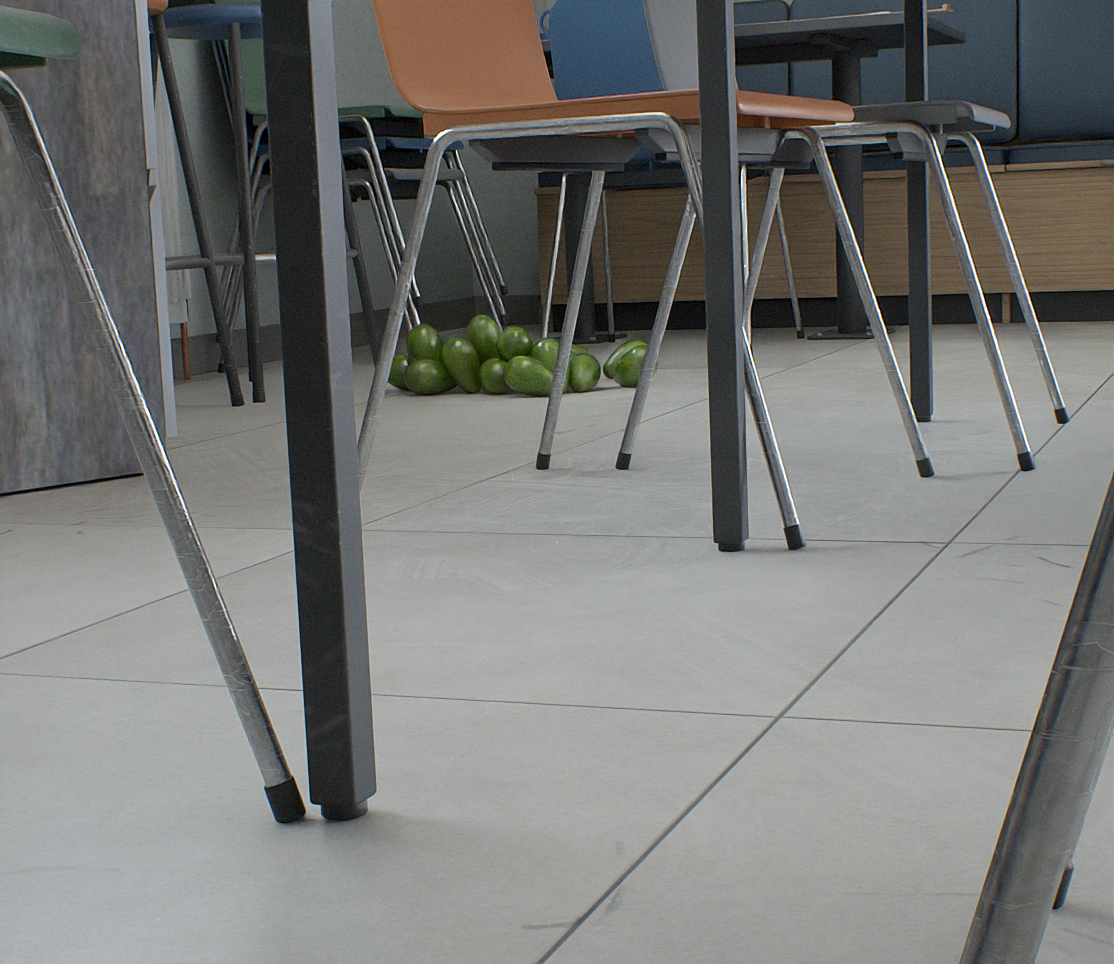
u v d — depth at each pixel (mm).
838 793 1100
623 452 2504
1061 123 5195
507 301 5923
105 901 977
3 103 1038
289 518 2224
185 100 4424
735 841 1025
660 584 1736
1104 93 5149
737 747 1203
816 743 1203
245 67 4490
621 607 1643
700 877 973
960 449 2566
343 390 1065
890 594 1649
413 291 4282
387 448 2864
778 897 940
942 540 1893
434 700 1353
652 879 973
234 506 2338
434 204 5698
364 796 1094
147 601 1762
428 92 2108
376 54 5332
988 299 5014
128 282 2628
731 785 1124
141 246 2639
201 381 4265
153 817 1113
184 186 4423
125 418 1062
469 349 3660
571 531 2043
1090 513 2012
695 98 1919
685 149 1902
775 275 5169
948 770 1135
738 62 4768
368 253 5298
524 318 5910
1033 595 1616
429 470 2590
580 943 892
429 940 905
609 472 2490
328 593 1069
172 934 927
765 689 1345
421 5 2146
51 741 1289
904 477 2330
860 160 4714
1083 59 5162
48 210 1045
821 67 5420
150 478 1066
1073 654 412
